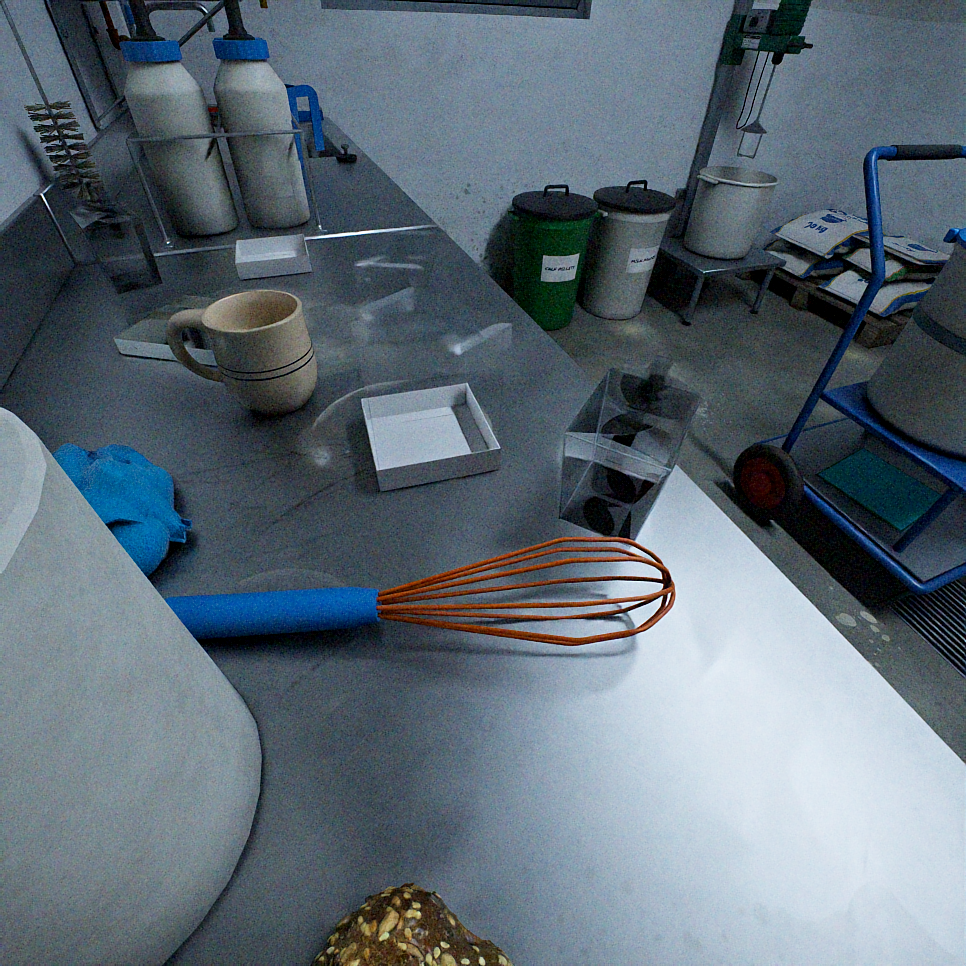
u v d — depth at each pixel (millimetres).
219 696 215
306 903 212
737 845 232
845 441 1611
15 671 107
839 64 2481
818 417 2001
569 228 2110
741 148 2608
